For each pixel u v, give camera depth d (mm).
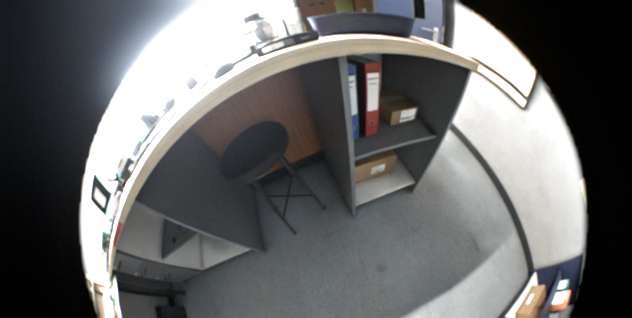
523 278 582
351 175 580
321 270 921
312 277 914
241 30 444
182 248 772
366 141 561
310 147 1036
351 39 136
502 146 651
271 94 580
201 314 903
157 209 287
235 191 883
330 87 309
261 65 144
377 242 928
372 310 800
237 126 658
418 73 391
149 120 382
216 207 647
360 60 305
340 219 1010
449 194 952
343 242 958
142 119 309
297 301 875
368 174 884
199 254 931
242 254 1029
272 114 693
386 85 638
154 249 512
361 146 555
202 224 515
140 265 414
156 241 545
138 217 416
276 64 153
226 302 921
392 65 481
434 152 609
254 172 458
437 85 355
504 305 582
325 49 150
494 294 647
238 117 612
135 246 358
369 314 795
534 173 407
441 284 776
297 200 1103
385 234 936
